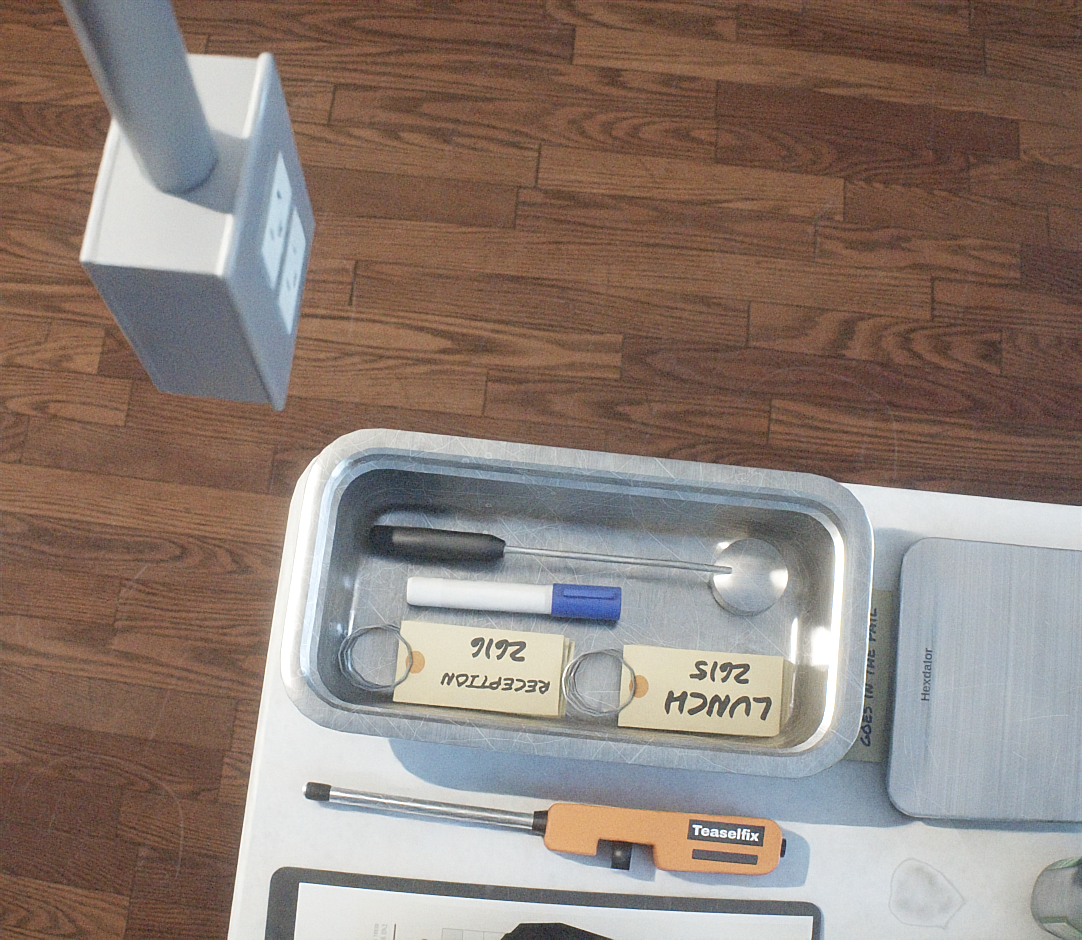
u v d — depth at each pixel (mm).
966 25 1911
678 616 935
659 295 1800
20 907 1592
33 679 1674
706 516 928
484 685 917
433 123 1879
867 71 1891
